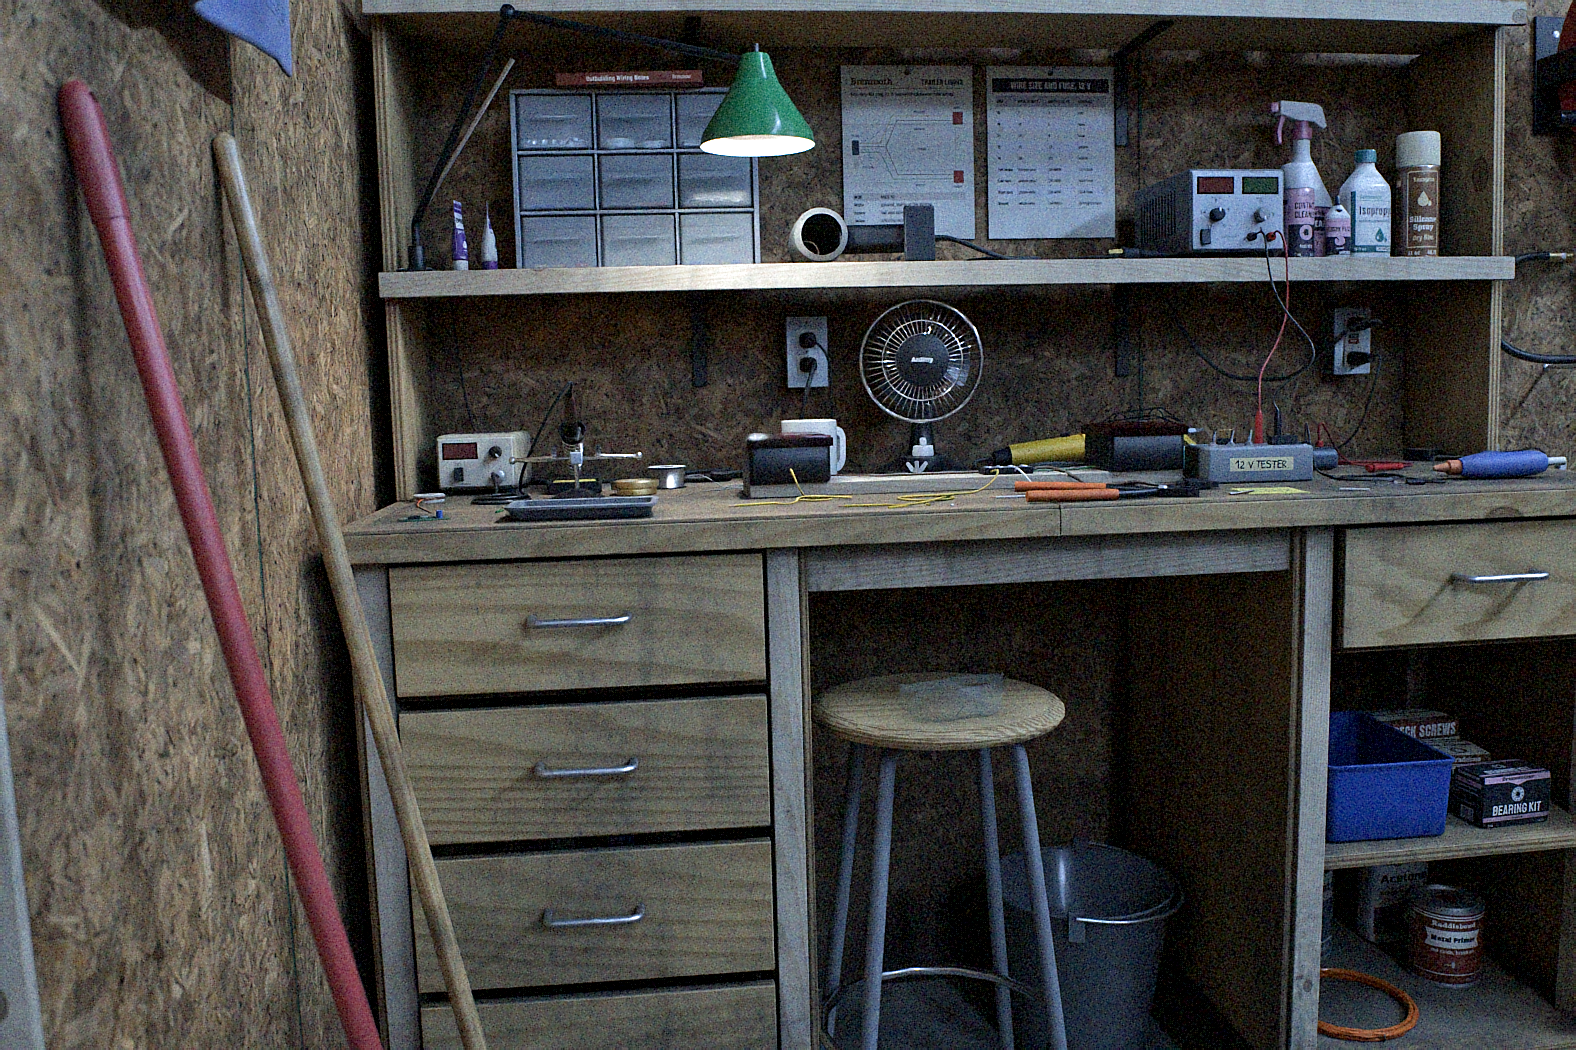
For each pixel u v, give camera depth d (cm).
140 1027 92.7
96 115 85.7
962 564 155.1
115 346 93.9
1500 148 191.5
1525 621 160.0
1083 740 219.5
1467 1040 171.9
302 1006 134.1
